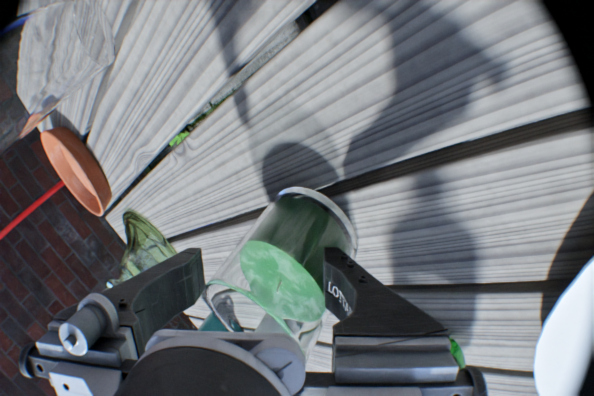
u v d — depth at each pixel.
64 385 0.098
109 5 0.210
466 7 0.104
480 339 0.207
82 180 0.492
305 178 0.210
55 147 0.455
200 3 0.169
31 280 1.425
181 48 0.200
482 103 0.122
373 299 0.121
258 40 0.165
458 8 0.106
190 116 0.241
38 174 1.474
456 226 0.166
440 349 0.095
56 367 0.099
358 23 0.131
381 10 0.123
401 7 0.117
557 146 0.112
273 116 0.193
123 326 0.111
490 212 0.149
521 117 0.115
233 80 1.116
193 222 0.356
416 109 0.141
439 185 0.157
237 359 0.075
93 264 1.662
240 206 0.278
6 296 1.331
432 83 0.129
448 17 0.110
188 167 0.288
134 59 0.234
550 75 0.099
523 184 0.130
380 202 0.186
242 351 0.077
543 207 0.130
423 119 0.141
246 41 0.169
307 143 0.191
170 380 0.064
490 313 0.187
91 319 0.100
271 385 0.076
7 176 1.361
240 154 0.233
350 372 0.091
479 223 0.156
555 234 0.133
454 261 0.181
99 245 1.693
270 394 0.072
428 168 0.157
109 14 0.217
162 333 0.087
